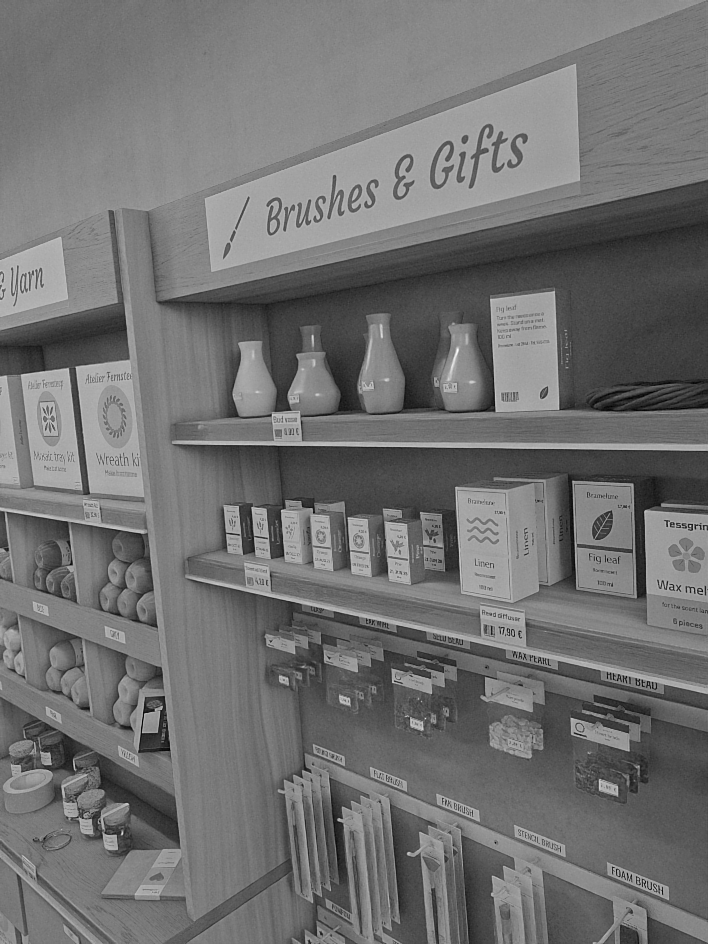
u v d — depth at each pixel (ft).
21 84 6.736
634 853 3.595
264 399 4.305
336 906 5.183
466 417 2.999
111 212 4.158
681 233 3.083
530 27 3.434
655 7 3.062
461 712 4.205
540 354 3.022
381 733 4.661
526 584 3.240
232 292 4.144
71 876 5.127
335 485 4.649
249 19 4.662
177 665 4.465
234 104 4.857
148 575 4.854
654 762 3.466
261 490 4.883
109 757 5.097
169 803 5.726
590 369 3.426
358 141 3.135
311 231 3.384
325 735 5.027
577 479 3.263
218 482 4.638
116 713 5.289
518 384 3.088
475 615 3.095
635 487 3.072
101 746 5.157
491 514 3.189
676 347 3.156
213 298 4.356
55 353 6.913
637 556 3.106
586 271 3.378
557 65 2.515
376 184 3.098
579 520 3.244
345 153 3.189
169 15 5.188
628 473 3.369
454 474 4.022
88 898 4.889
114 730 5.043
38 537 6.023
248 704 4.858
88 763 6.156
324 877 4.983
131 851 5.304
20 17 6.590
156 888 4.885
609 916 3.734
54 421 5.516
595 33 3.239
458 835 4.214
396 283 4.119
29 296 4.913
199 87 5.072
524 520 3.213
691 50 2.232
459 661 4.146
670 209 2.684
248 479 4.804
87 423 5.100
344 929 5.134
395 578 3.621
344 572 3.877
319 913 5.300
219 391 4.624
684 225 3.032
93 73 5.924
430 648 4.276
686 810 3.392
